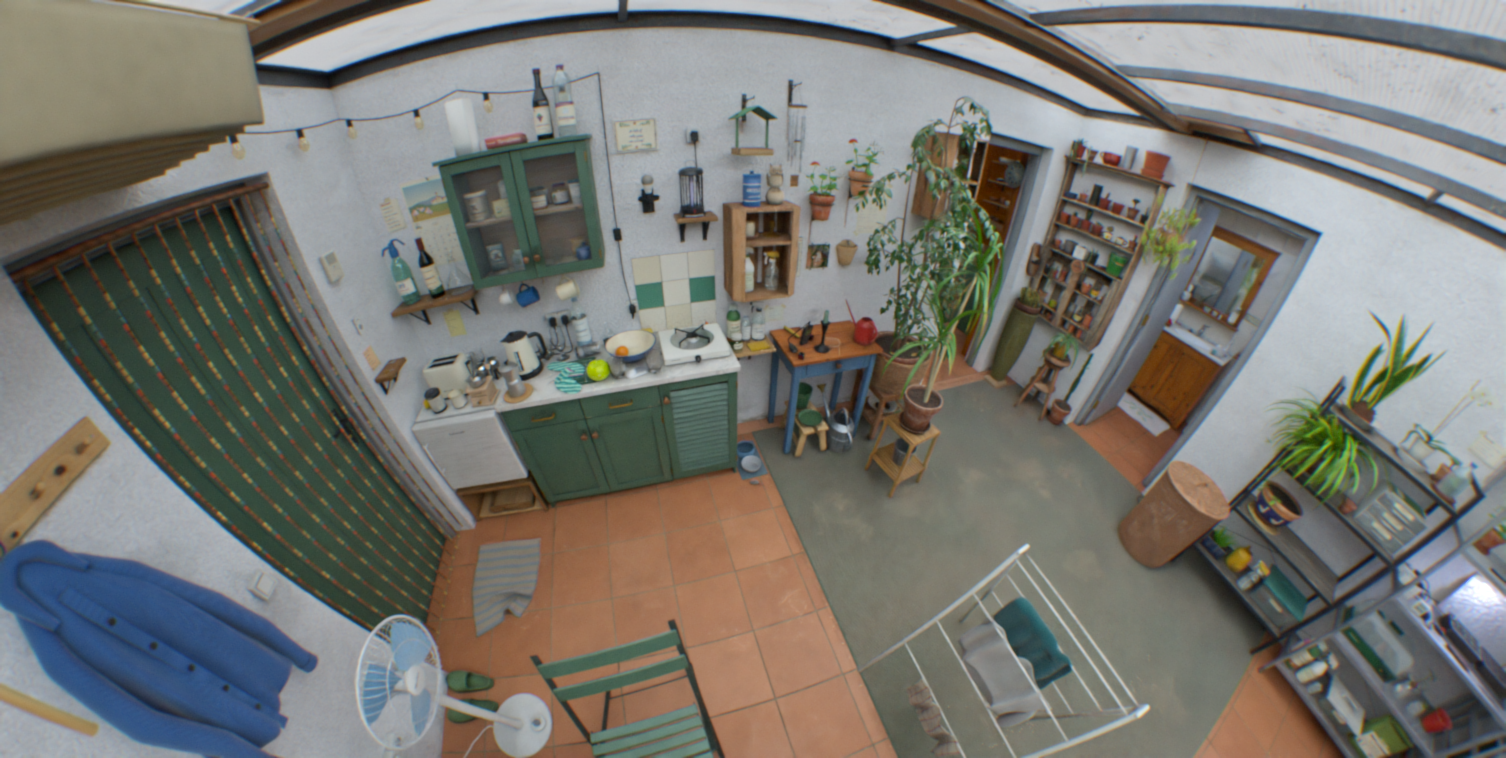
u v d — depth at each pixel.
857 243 2.145
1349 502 0.615
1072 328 2.426
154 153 0.241
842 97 1.606
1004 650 0.875
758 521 2.104
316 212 0.976
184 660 0.292
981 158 1.799
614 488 2.158
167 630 0.283
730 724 1.268
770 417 2.724
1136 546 1.610
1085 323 2.297
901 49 1.485
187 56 0.204
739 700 1.349
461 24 0.935
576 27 1.155
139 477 0.335
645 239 1.818
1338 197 0.605
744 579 1.819
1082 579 1.601
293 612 0.677
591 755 1.137
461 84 1.150
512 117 1.303
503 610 1.572
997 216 4.694
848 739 1.193
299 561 0.867
